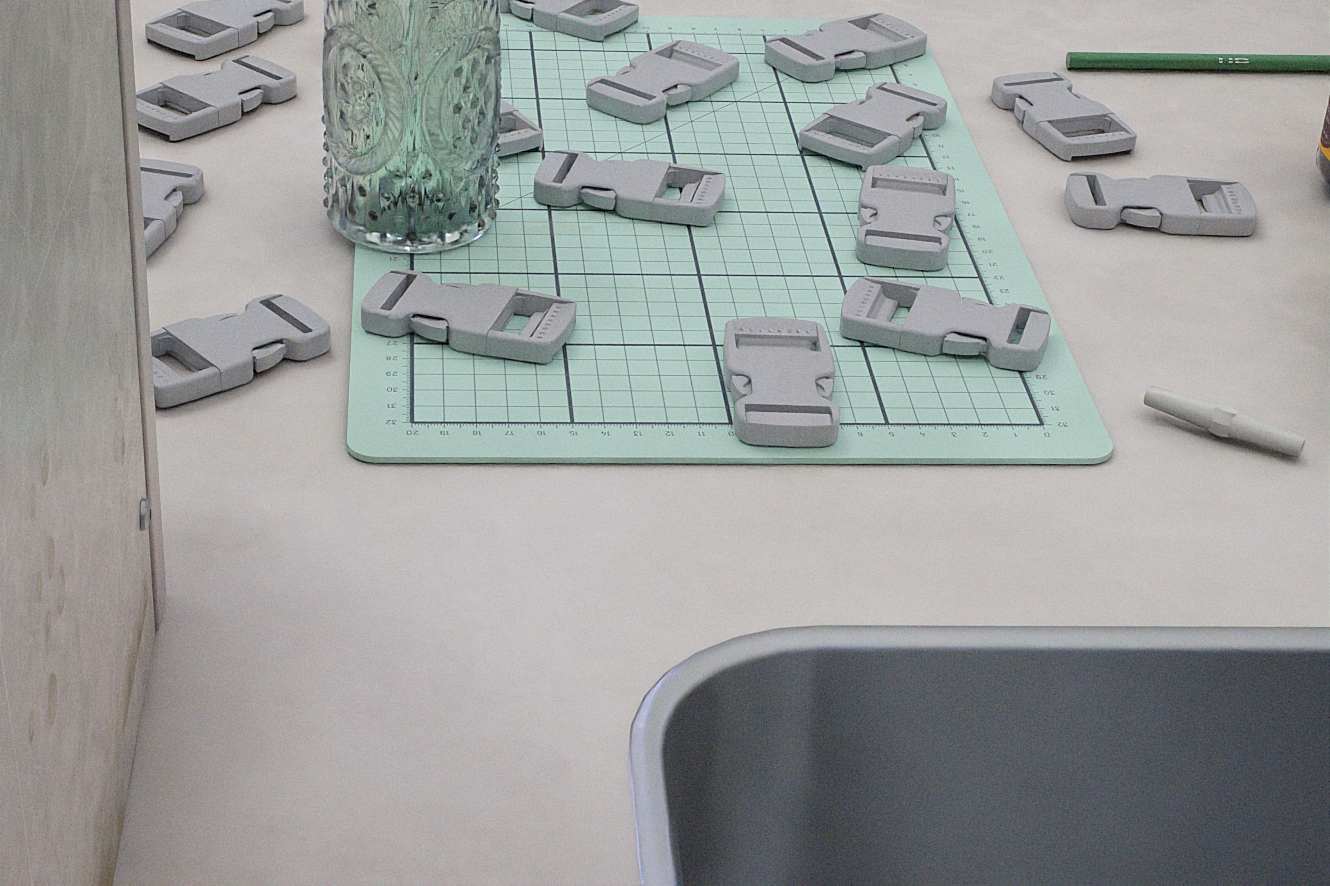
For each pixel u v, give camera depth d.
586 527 0.718
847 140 0.955
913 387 0.792
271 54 1.006
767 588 0.696
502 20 1.043
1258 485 0.757
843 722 0.684
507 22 1.041
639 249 0.866
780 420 0.754
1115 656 0.680
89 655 0.534
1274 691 0.689
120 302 0.581
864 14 1.077
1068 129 0.973
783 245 0.875
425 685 0.649
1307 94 1.025
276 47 1.012
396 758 0.623
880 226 0.872
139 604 0.624
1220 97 1.017
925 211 0.884
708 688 0.659
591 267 0.853
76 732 0.516
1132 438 0.777
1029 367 0.803
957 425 0.773
